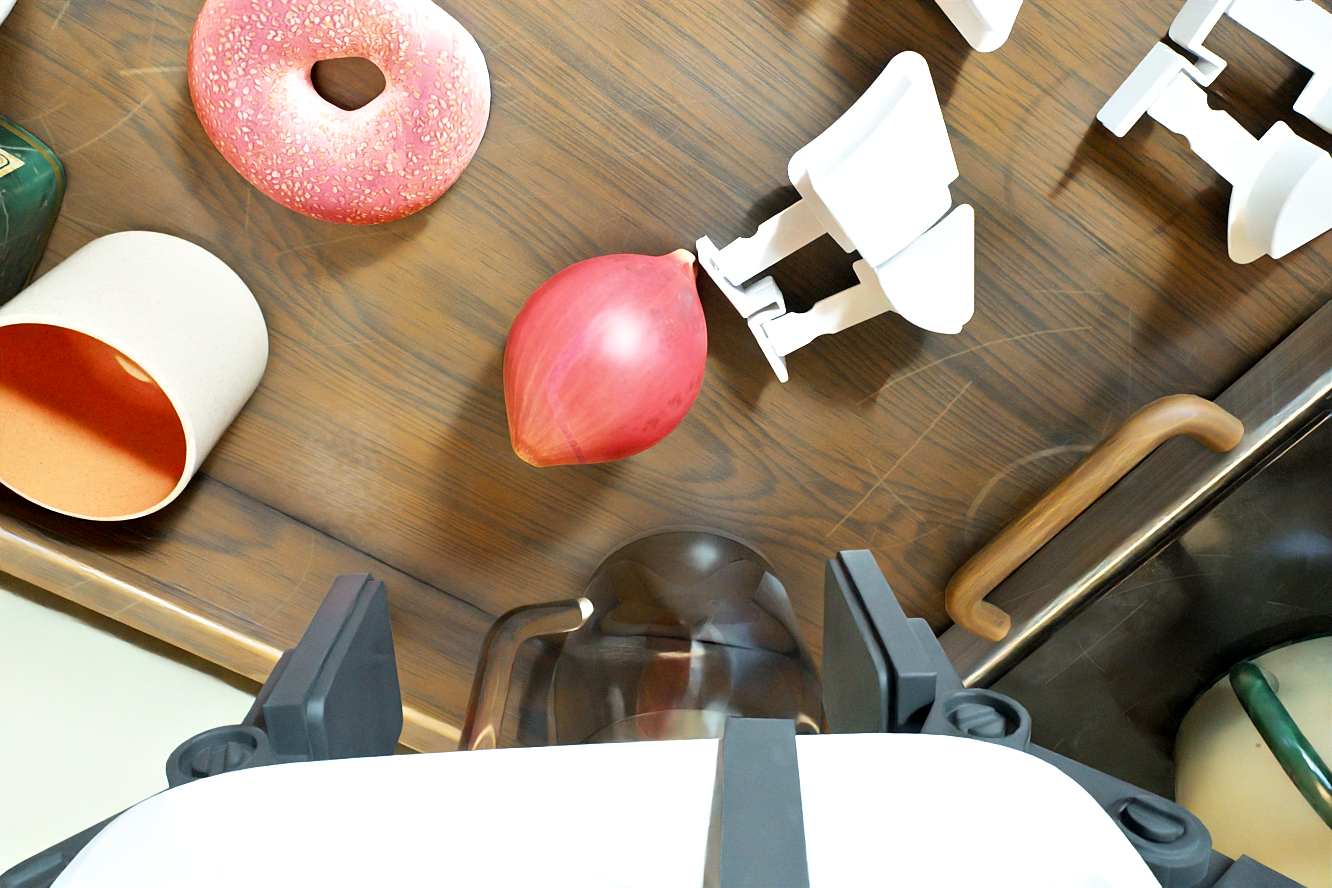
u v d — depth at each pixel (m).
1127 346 0.385
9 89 0.343
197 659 0.411
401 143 0.326
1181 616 0.400
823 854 0.084
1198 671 0.416
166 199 0.363
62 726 0.360
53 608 0.391
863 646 0.141
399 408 0.410
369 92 0.340
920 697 0.131
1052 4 0.320
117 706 0.377
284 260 0.375
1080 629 0.405
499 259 0.373
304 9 0.304
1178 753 0.419
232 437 0.420
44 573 0.364
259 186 0.335
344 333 0.391
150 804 0.094
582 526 0.441
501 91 0.339
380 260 0.374
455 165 0.335
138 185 0.361
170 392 0.314
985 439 0.410
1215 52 0.326
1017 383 0.396
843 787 0.092
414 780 0.095
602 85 0.337
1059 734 0.439
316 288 0.381
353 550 0.448
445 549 0.450
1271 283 0.370
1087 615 0.401
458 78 0.319
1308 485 0.363
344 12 0.305
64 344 0.381
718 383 0.399
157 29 0.331
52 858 0.112
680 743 0.098
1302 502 0.367
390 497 0.435
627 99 0.339
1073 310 0.378
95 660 0.386
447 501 0.435
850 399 0.402
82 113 0.347
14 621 0.378
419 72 0.316
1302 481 0.362
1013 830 0.086
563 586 0.460
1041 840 0.085
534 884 0.081
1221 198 0.353
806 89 0.336
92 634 0.392
